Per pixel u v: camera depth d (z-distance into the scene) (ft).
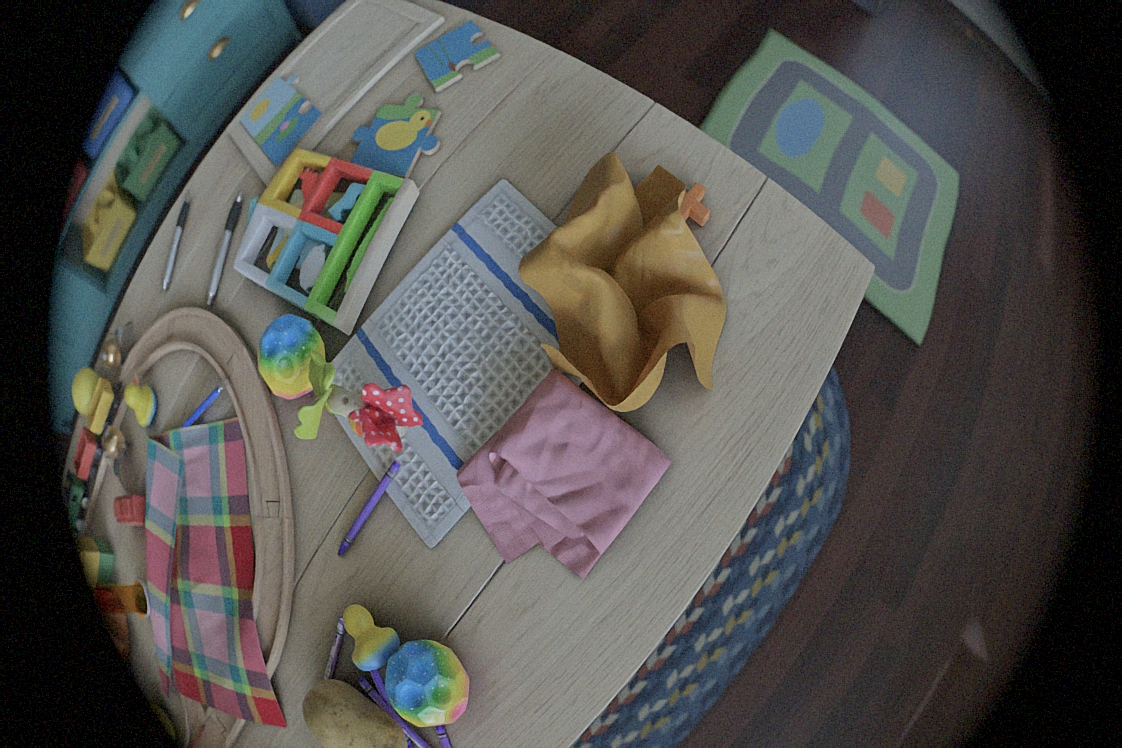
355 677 1.121
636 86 3.724
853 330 3.082
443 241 1.416
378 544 1.220
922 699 2.303
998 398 2.820
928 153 3.383
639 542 1.179
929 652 2.409
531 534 1.191
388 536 1.224
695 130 1.466
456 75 1.585
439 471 1.249
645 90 3.707
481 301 1.359
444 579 1.187
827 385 2.994
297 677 1.120
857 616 2.589
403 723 1.050
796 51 3.732
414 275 1.396
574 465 1.166
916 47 3.805
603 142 1.475
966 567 2.533
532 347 1.313
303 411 1.026
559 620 1.143
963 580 2.510
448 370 1.315
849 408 2.953
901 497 2.757
